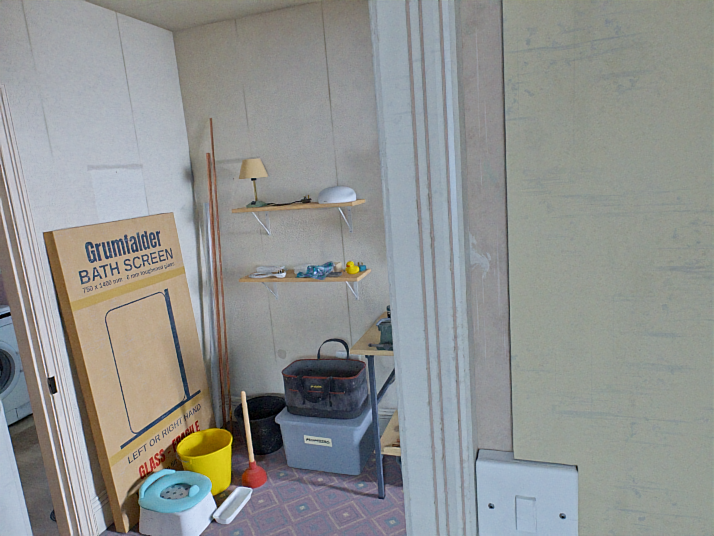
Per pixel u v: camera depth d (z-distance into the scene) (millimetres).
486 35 406
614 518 440
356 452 2692
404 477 514
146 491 2437
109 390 2386
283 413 2862
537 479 443
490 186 429
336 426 2669
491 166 425
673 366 399
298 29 2759
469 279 444
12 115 2069
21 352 2211
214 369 3201
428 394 473
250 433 2704
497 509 462
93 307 2335
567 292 413
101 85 2503
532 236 413
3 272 2142
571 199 398
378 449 2463
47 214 2211
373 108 2718
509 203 413
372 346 2360
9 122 2029
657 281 390
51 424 2247
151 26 2843
